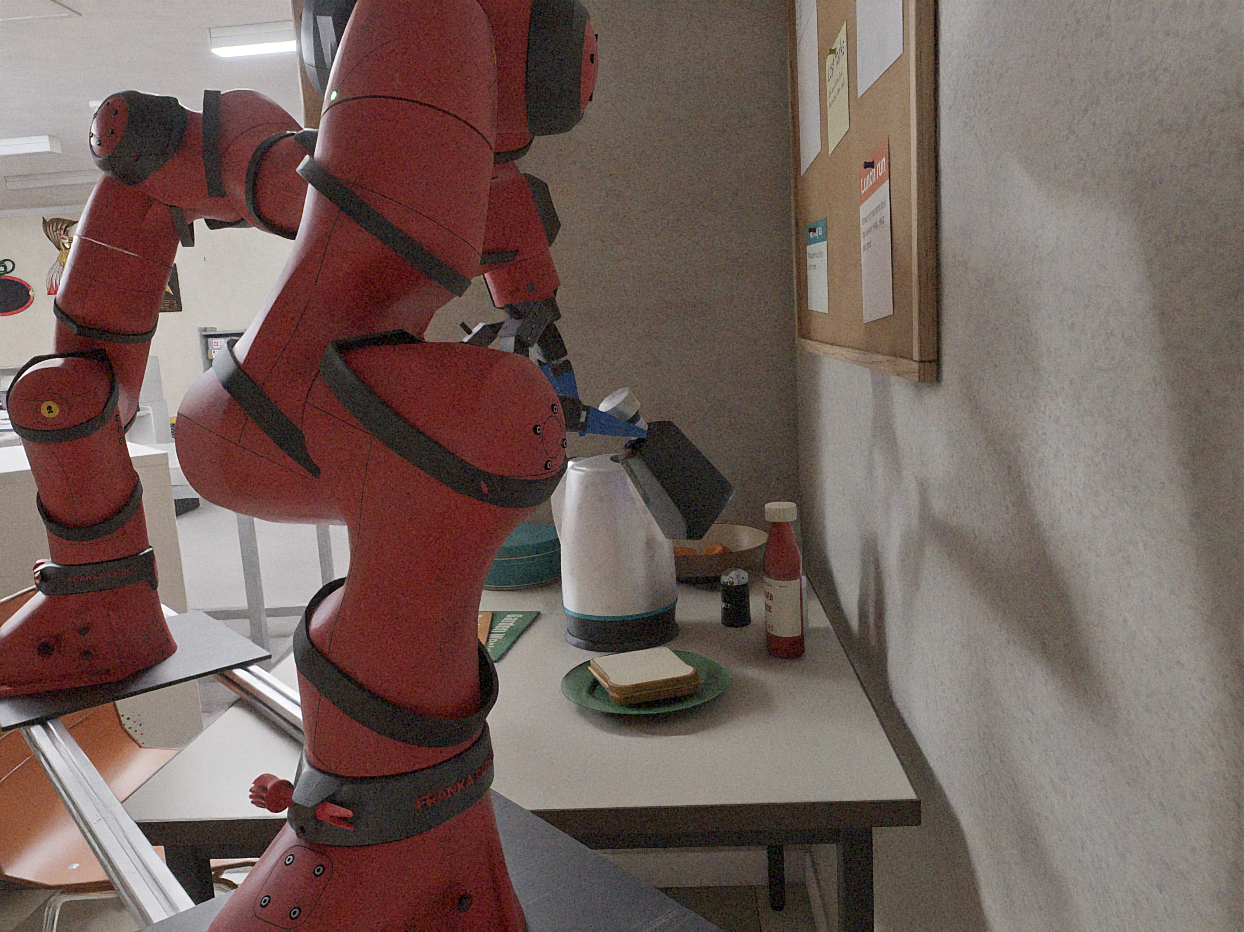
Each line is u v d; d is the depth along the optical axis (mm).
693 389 1827
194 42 4681
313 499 545
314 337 559
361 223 547
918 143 790
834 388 1375
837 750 938
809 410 1653
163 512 2195
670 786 886
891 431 1016
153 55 4851
